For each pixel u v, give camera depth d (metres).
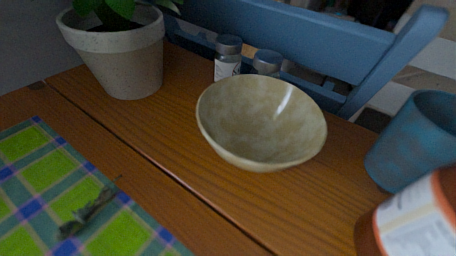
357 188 0.218
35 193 0.184
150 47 0.241
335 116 0.299
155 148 0.231
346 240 0.180
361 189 0.218
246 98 0.262
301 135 0.225
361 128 0.286
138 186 0.198
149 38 0.230
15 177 0.193
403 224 0.131
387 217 0.146
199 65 0.365
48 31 0.294
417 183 0.135
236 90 0.253
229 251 0.166
